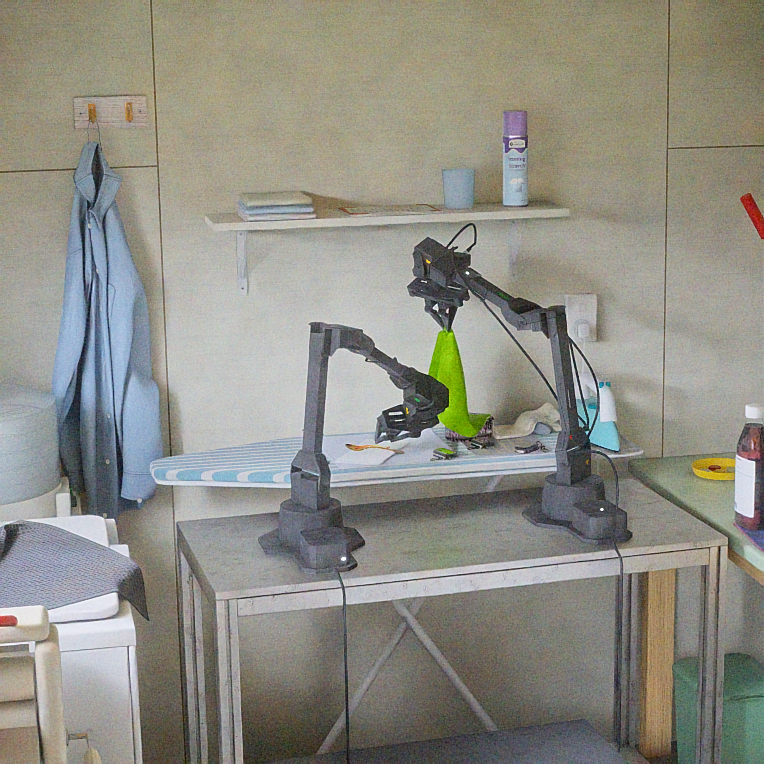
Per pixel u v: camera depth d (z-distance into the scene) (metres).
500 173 3.948
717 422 4.189
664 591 4.164
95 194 3.674
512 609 4.179
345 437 3.923
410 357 3.994
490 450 3.775
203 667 3.659
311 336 3.392
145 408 3.785
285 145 3.833
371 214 3.745
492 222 3.968
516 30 3.887
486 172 3.940
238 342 3.903
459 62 3.875
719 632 3.477
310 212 3.705
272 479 3.638
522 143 3.823
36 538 3.001
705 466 4.049
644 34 3.950
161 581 3.982
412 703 4.176
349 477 3.640
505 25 3.879
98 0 3.685
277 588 3.198
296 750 4.139
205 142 3.795
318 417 3.391
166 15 3.721
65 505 3.522
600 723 4.293
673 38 3.966
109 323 3.732
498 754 3.703
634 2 3.929
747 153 4.061
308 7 3.780
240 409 3.937
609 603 4.229
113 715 2.647
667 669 4.210
